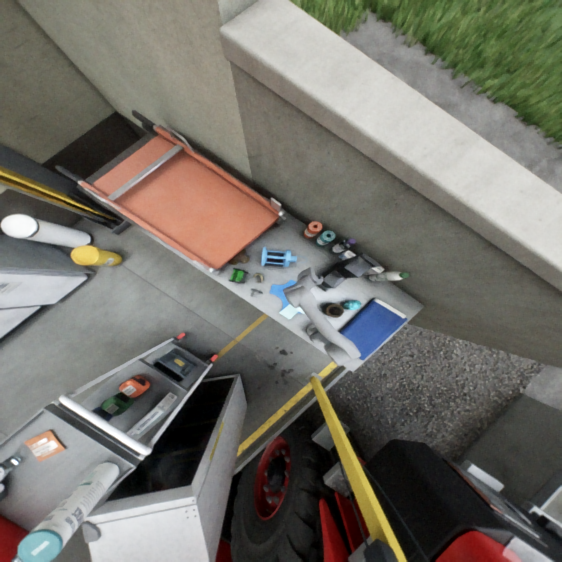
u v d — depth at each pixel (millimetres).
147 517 599
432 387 2037
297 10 330
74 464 590
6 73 756
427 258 562
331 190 548
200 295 1471
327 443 1307
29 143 951
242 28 323
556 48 2133
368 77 331
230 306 1479
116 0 409
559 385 2116
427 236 481
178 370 1104
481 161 335
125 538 593
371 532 563
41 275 1110
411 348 2032
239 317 1479
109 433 571
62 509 467
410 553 658
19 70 770
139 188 679
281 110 407
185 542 601
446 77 2198
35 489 582
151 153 686
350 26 2118
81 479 590
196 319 1462
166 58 474
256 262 803
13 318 1232
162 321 1449
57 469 587
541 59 2151
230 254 685
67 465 589
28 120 890
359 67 331
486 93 2215
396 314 801
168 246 788
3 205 1074
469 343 2071
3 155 911
